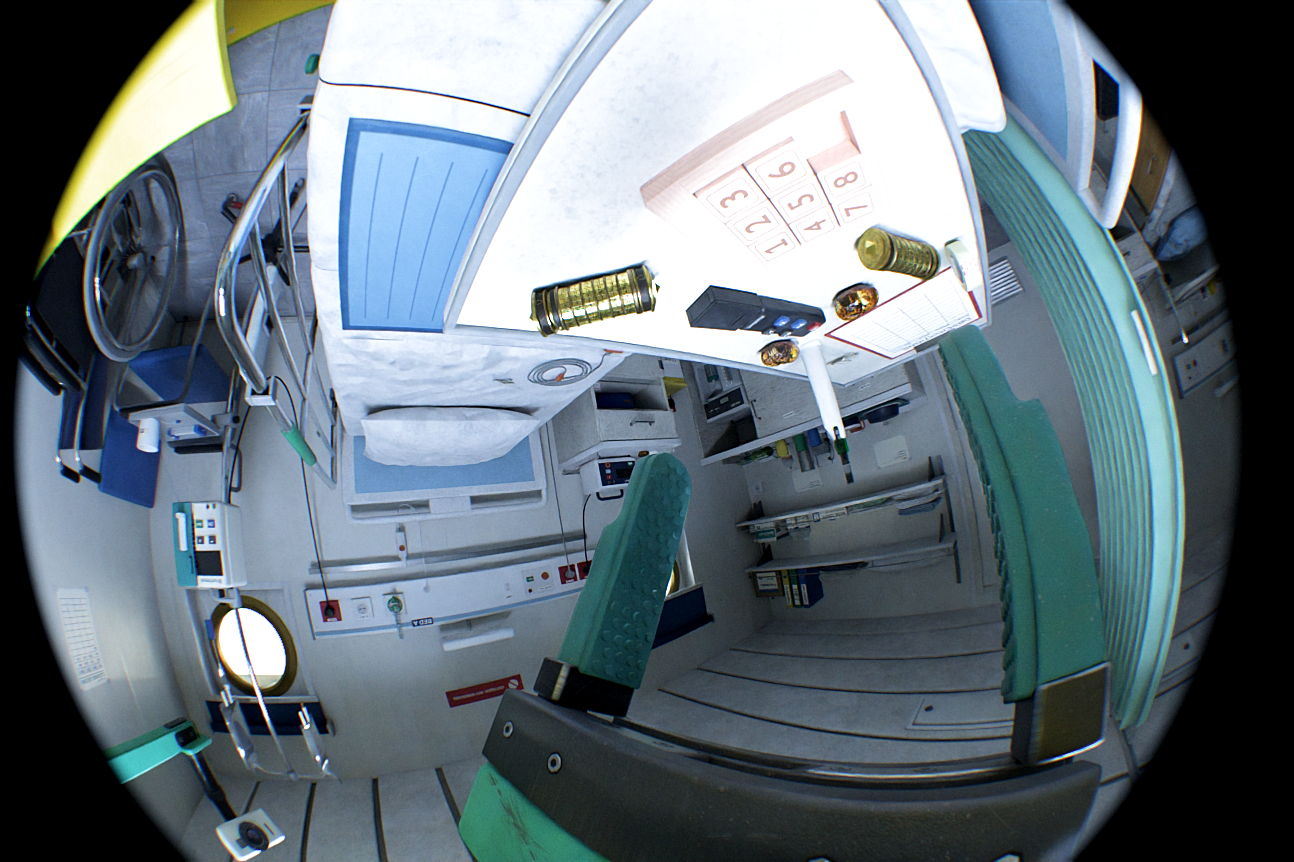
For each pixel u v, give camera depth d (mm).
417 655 1250
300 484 1168
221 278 191
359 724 979
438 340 793
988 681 766
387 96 246
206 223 570
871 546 1956
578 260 269
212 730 475
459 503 1477
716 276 322
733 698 1503
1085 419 473
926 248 262
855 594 2016
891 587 1822
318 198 332
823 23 87
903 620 1668
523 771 54
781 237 243
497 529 1639
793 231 237
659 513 116
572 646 90
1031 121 192
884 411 1611
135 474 508
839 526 2143
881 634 1626
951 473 1568
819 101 128
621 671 87
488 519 1629
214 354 979
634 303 283
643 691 1777
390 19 149
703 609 2150
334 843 405
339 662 1042
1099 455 414
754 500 2695
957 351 56
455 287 269
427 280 585
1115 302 235
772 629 2309
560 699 77
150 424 395
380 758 959
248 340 335
